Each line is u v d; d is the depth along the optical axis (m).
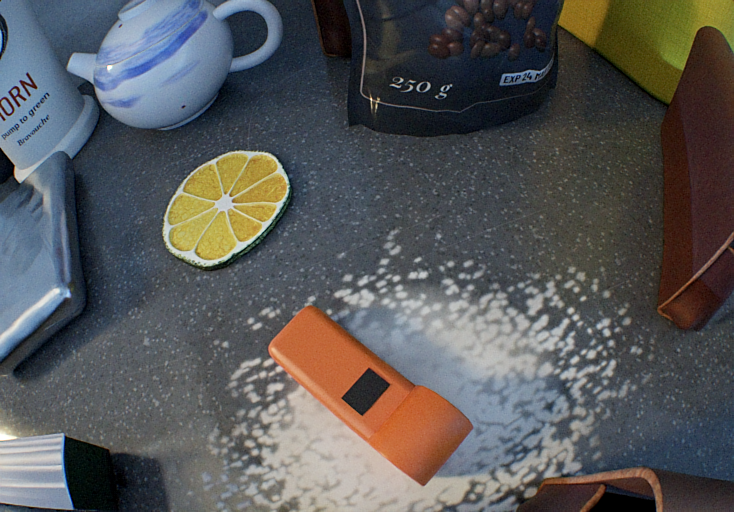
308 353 0.123
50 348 0.147
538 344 0.131
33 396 0.136
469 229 0.155
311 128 0.190
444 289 0.144
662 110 0.182
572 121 0.179
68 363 0.143
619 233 0.148
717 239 0.090
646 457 0.107
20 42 0.137
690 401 0.112
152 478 0.119
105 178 0.196
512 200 0.159
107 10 0.230
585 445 0.113
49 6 0.190
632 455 0.108
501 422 0.120
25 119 0.169
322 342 0.125
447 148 0.175
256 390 0.133
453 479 0.113
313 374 0.120
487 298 0.141
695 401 0.112
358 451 0.120
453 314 0.139
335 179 0.173
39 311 0.133
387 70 0.152
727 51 0.097
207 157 0.190
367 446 0.121
